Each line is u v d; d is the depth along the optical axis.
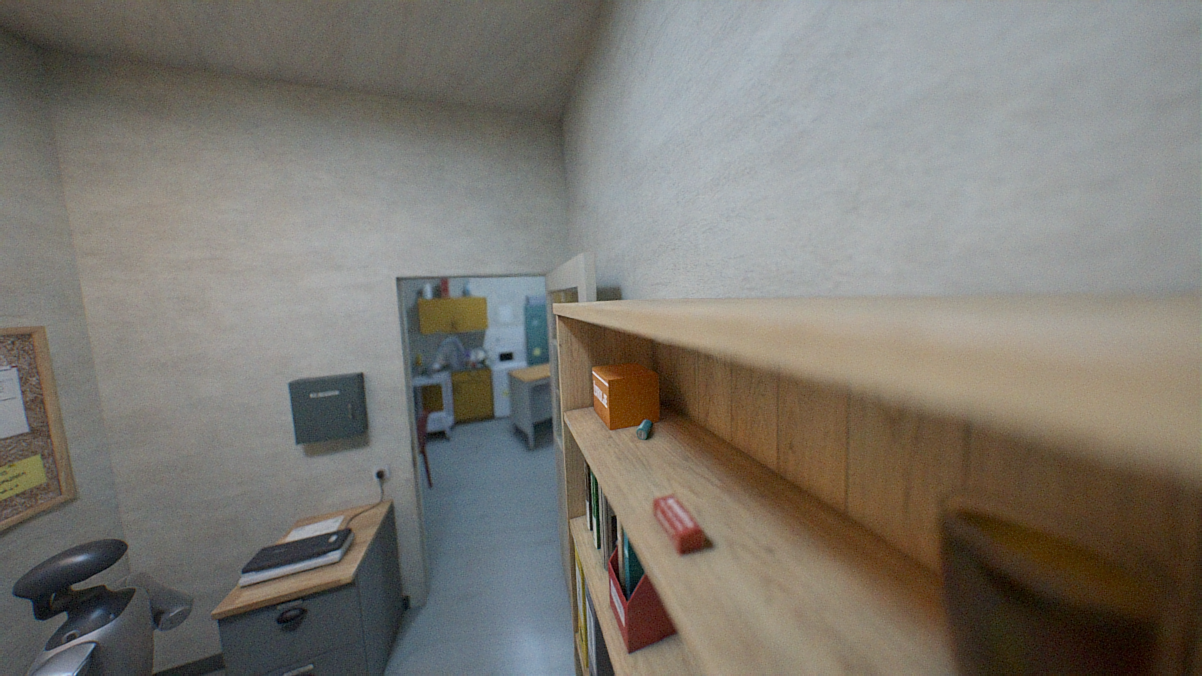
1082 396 0.076
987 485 0.289
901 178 0.343
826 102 0.414
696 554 0.362
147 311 1.367
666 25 0.760
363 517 1.579
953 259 0.308
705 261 0.676
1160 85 0.208
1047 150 0.252
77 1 1.050
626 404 0.711
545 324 4.798
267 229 1.480
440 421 3.946
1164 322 0.091
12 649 1.063
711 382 0.667
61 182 1.261
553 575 1.954
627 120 1.007
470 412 4.408
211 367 1.447
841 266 0.409
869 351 0.120
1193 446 0.064
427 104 1.659
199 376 1.435
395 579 1.680
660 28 0.787
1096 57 0.230
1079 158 0.239
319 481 1.609
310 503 1.602
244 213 1.450
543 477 3.029
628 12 0.951
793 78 0.456
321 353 1.578
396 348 1.683
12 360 1.097
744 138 0.551
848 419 0.406
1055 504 0.254
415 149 1.654
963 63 0.293
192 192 1.389
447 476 3.123
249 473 1.515
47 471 1.162
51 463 1.174
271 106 1.457
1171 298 0.166
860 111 0.377
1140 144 0.216
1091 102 0.233
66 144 1.262
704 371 0.688
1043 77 0.252
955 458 0.309
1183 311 0.113
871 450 0.380
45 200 1.212
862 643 0.265
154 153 1.344
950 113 0.304
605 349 0.866
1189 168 0.201
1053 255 0.253
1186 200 0.203
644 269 0.959
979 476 0.294
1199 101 0.197
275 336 1.515
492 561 2.080
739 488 0.479
